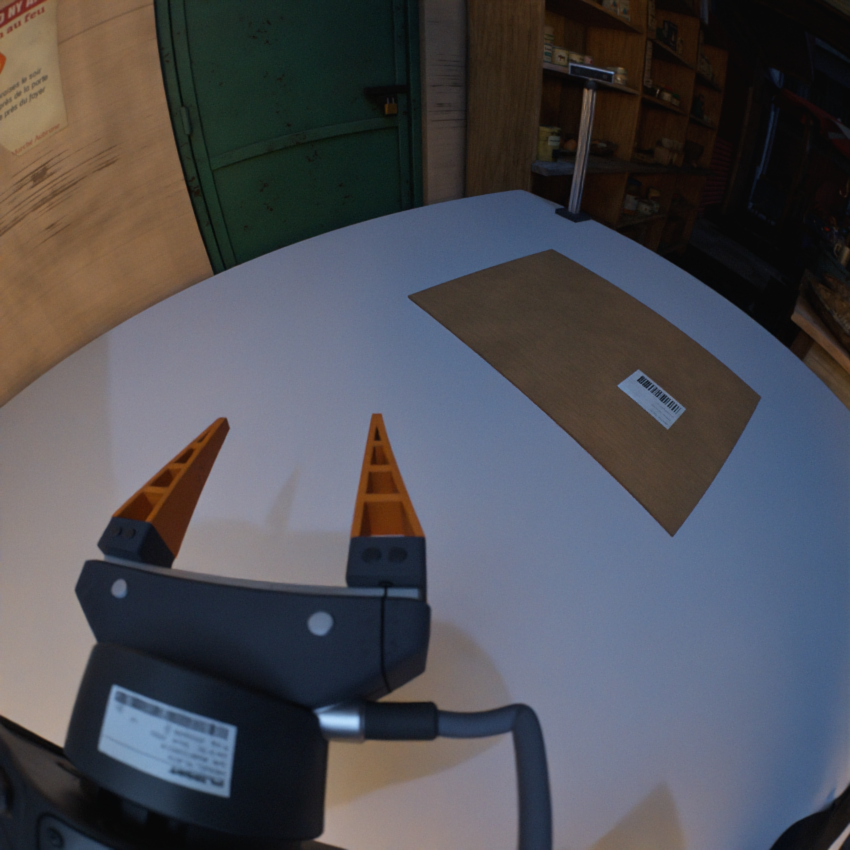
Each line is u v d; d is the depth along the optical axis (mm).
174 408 387
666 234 2139
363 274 547
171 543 106
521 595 259
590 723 191
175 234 831
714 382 391
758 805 89
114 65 386
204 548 284
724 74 1128
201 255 925
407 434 357
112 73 399
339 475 330
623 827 126
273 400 389
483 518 301
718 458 320
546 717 199
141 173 652
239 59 614
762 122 2823
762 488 295
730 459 322
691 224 2155
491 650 235
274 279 556
